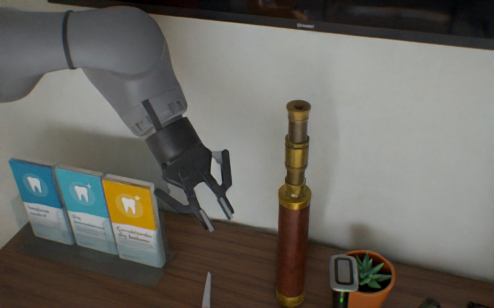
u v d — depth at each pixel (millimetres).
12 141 1260
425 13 718
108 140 1150
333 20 766
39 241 1114
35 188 1028
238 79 951
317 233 1100
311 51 873
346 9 750
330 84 895
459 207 949
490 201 921
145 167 1159
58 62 667
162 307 963
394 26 742
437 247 1016
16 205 1405
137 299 980
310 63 886
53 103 1141
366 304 896
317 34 853
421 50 811
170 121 749
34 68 670
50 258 1072
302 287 944
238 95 970
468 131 861
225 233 1127
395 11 729
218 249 1086
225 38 912
